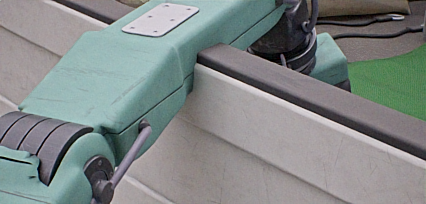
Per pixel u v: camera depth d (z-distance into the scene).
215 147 0.788
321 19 2.282
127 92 0.713
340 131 0.662
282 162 0.714
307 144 0.690
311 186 0.702
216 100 0.768
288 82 0.722
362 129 0.650
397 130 0.636
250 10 0.858
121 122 0.699
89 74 0.735
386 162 0.632
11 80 1.070
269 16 0.893
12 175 0.654
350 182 0.660
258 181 0.750
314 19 0.972
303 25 0.978
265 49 0.980
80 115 0.701
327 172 0.677
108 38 0.763
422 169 0.608
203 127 0.787
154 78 0.729
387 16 2.294
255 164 0.750
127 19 0.805
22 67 1.045
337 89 0.711
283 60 0.968
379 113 0.666
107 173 0.690
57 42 0.962
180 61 0.765
